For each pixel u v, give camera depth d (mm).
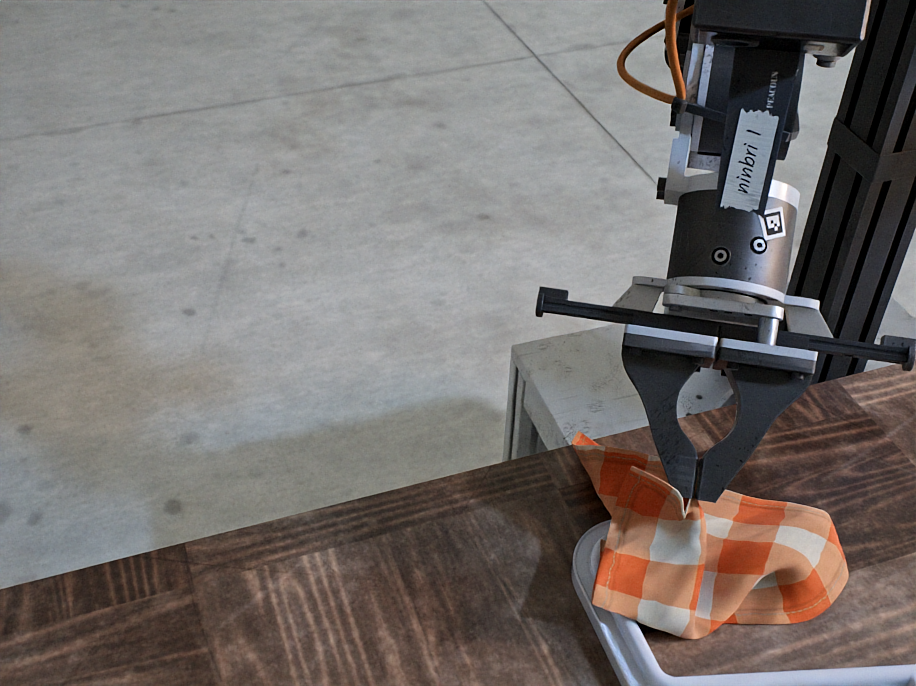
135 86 2569
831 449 612
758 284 507
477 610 526
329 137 2418
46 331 1905
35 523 1588
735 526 561
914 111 834
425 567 544
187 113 2481
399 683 496
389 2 2953
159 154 2348
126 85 2571
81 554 1548
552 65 2701
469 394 1811
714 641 516
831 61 522
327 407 1780
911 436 622
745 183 505
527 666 504
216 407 1774
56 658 501
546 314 1973
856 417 632
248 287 2011
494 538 559
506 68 2684
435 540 557
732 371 515
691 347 510
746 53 485
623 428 1093
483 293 2015
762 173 501
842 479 596
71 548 1555
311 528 561
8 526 1582
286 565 543
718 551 537
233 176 2290
